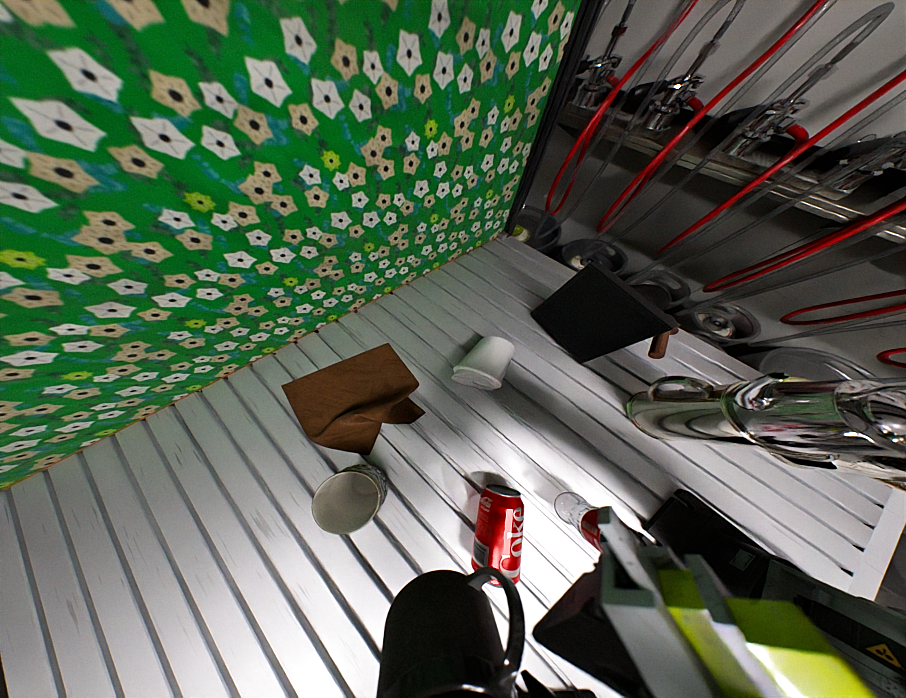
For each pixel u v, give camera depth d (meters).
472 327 0.502
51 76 0.139
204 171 0.208
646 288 0.438
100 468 0.377
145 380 0.351
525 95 0.333
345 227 0.337
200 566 0.324
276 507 0.358
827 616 0.215
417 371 0.456
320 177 0.266
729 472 0.382
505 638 0.295
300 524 0.346
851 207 0.444
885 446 0.193
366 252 0.400
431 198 0.387
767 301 0.783
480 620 0.162
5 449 0.311
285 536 0.340
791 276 0.703
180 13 0.146
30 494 0.360
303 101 0.209
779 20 0.410
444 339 0.489
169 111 0.173
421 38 0.220
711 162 0.492
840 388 0.215
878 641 0.191
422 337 0.490
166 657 0.291
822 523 0.359
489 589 0.316
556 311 0.453
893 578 0.827
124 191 0.191
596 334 0.404
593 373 0.457
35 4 0.123
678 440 0.373
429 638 0.147
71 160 0.166
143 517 0.348
